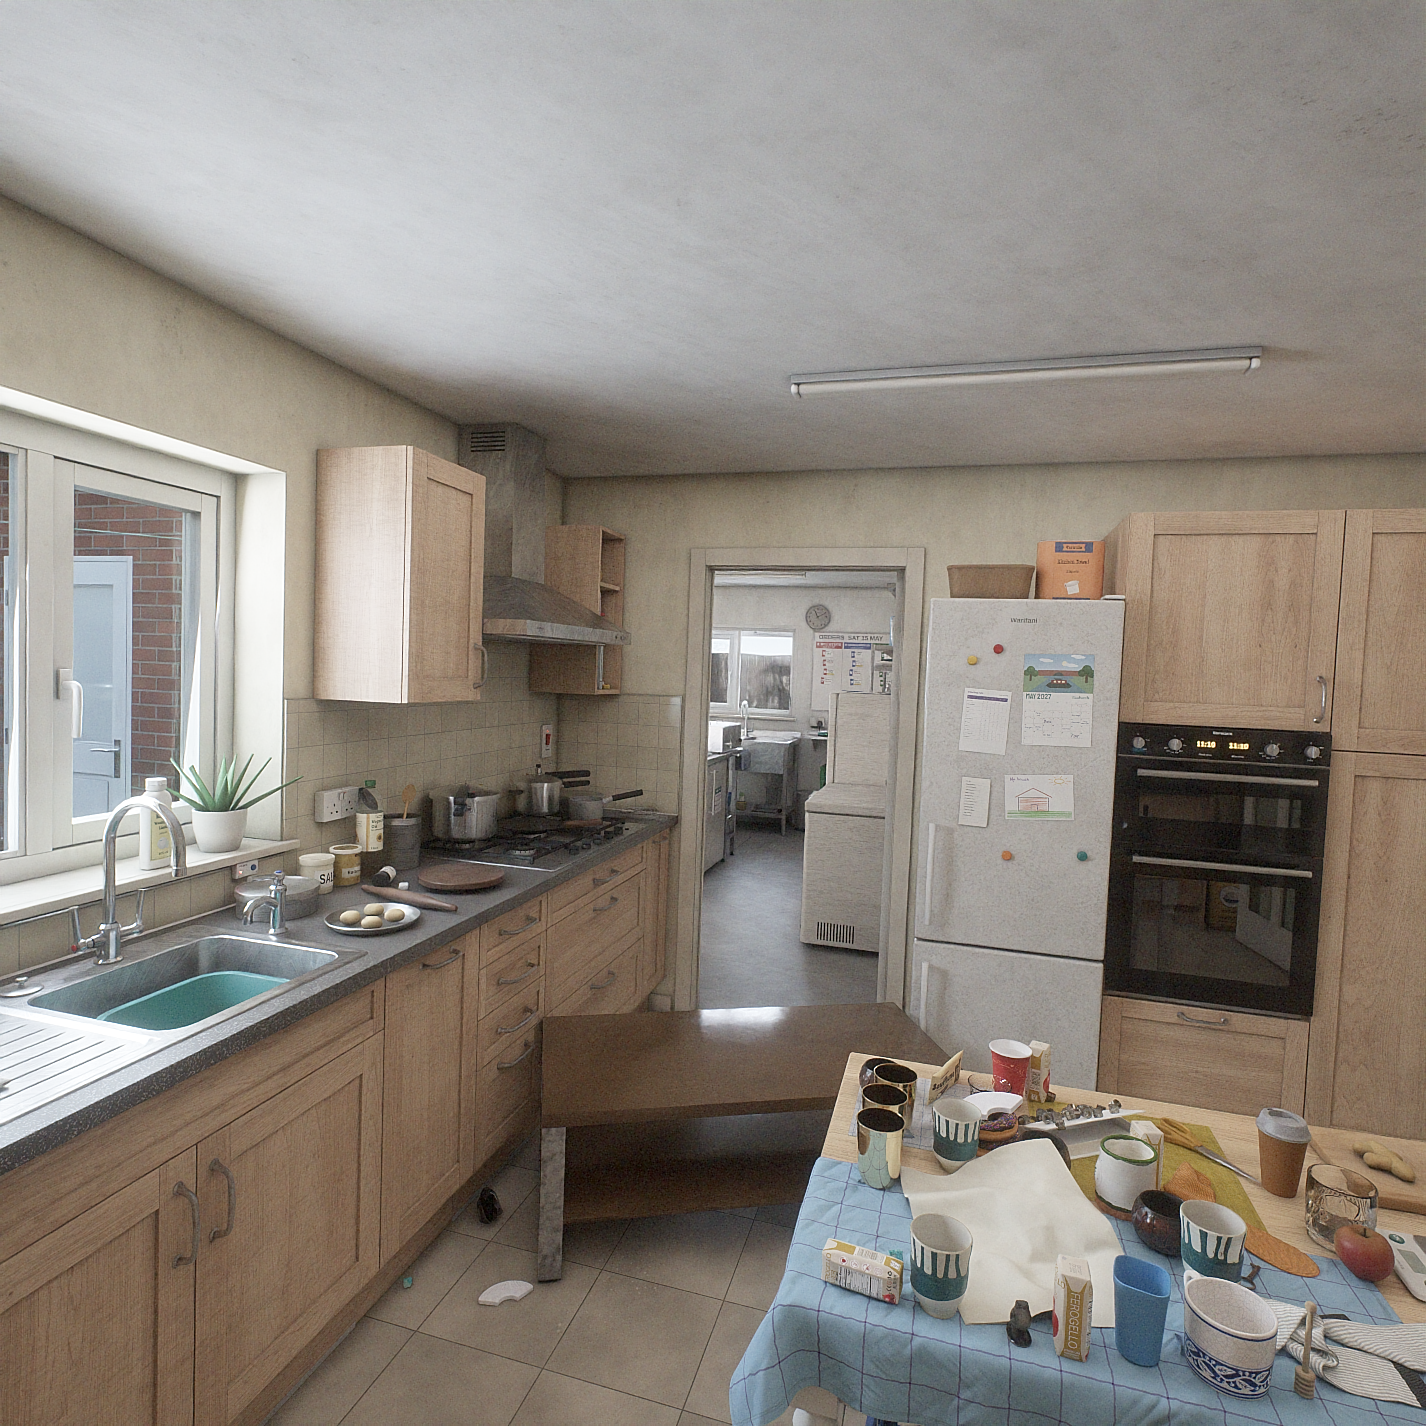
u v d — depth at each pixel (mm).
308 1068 1717
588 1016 2732
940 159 1406
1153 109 1264
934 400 2635
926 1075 1766
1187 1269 1168
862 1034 2674
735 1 1089
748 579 8084
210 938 1974
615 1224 2394
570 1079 2315
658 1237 2346
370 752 2719
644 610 3854
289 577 2367
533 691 3701
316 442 2440
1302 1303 1149
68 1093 1263
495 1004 2425
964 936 2847
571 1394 1832
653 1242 2325
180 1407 1460
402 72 1245
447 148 1427
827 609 8498
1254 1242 1267
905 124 1320
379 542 2392
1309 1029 2662
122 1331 1356
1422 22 1081
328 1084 1776
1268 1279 1193
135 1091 1307
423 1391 1826
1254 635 2672
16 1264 1186
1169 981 2744
